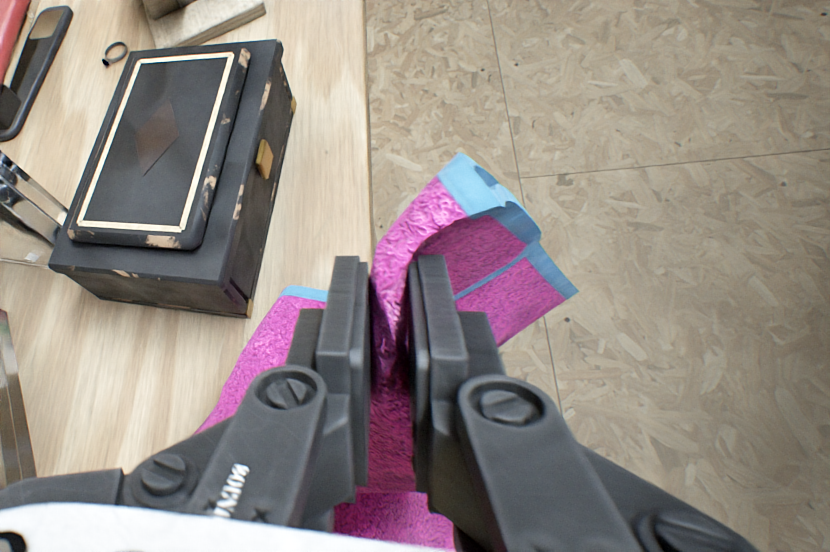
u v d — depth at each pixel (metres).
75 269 0.278
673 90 1.075
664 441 0.830
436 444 0.078
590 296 0.954
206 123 0.279
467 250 0.142
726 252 0.919
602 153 1.063
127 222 0.266
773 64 1.037
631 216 0.993
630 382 0.878
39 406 0.316
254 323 0.296
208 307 0.292
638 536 0.058
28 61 0.466
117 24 0.462
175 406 0.289
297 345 0.101
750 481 0.781
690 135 1.025
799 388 0.811
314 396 0.081
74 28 0.480
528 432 0.067
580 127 1.102
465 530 0.078
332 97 0.350
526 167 1.101
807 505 0.753
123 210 0.271
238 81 0.289
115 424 0.295
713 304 0.891
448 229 0.105
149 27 0.446
